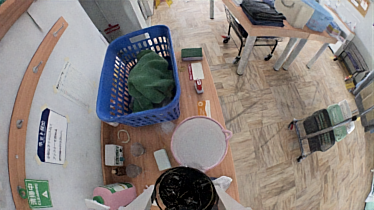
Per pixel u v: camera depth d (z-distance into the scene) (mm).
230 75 1598
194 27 2011
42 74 251
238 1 1011
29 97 193
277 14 750
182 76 657
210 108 582
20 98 158
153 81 518
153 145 553
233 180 465
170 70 628
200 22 2053
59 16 276
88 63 513
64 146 320
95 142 498
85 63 490
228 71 1622
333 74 1413
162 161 497
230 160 496
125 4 1111
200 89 591
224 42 1784
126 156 547
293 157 1151
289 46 1111
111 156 478
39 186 144
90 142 466
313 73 1472
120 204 353
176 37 1957
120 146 546
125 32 1628
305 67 1525
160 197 173
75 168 342
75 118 405
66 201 240
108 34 1499
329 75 1419
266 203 1026
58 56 320
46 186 167
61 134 319
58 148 291
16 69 139
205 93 610
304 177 1033
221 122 555
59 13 270
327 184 891
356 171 727
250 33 907
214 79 1602
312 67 1511
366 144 783
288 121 1304
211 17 2030
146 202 131
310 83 1424
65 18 315
